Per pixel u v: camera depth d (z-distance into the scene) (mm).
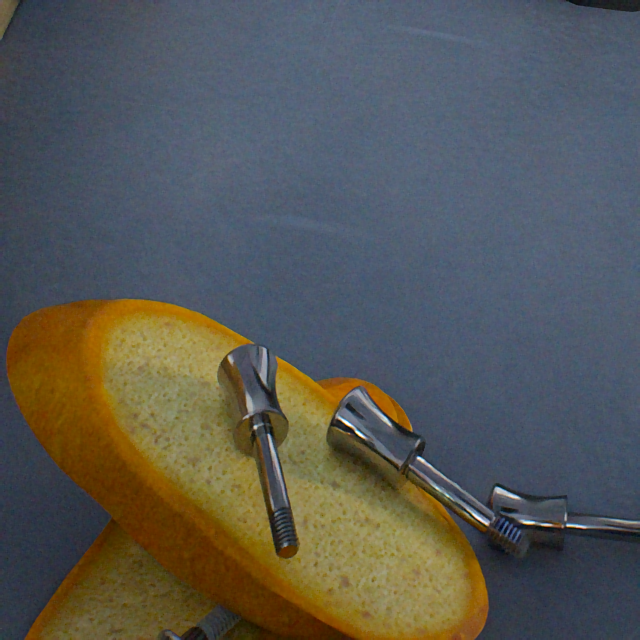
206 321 432
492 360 511
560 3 666
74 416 397
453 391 502
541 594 442
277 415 389
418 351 516
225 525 373
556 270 541
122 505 386
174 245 562
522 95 618
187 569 377
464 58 639
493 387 502
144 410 397
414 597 371
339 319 529
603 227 557
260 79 636
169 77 640
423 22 660
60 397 403
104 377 403
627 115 605
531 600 440
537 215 564
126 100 630
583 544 454
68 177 595
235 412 392
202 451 391
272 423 390
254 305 536
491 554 453
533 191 574
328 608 361
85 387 398
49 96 635
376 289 539
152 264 555
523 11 663
